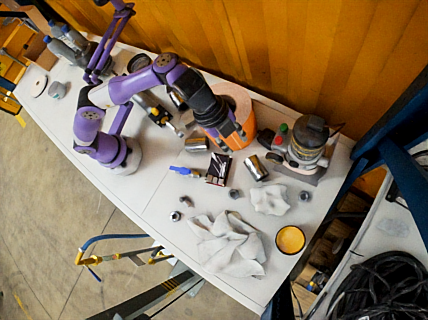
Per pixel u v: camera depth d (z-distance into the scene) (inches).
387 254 18.28
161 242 27.95
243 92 23.44
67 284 70.89
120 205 30.70
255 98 29.52
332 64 21.28
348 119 30.90
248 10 21.33
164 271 63.65
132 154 29.96
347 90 25.21
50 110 40.56
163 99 33.14
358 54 18.99
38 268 76.29
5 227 87.86
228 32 26.09
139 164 31.45
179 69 14.07
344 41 17.72
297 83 28.84
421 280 13.70
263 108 28.91
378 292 16.40
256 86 36.60
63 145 36.80
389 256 17.55
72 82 40.61
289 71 28.88
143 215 29.45
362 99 24.80
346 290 18.00
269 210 24.58
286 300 29.09
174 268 62.87
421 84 10.03
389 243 18.95
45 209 81.81
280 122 27.92
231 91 23.81
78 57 32.20
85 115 16.98
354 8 13.93
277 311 25.74
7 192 92.75
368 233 19.80
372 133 18.34
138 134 32.74
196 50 35.79
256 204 24.65
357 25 15.53
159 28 36.87
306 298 47.93
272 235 24.99
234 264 24.83
